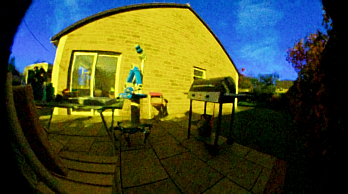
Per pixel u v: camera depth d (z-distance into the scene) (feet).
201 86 4.157
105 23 6.795
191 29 12.653
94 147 3.002
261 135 4.835
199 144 4.543
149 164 2.855
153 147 4.066
